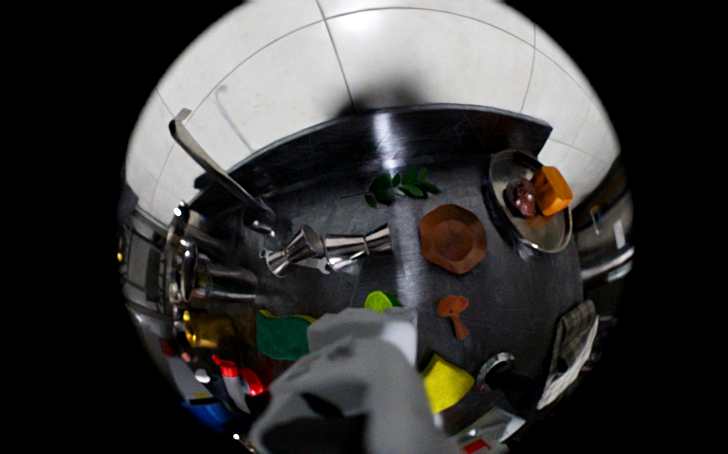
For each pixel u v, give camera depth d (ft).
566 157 0.676
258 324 0.564
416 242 0.691
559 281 0.433
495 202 0.664
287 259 0.660
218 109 0.390
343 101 0.584
